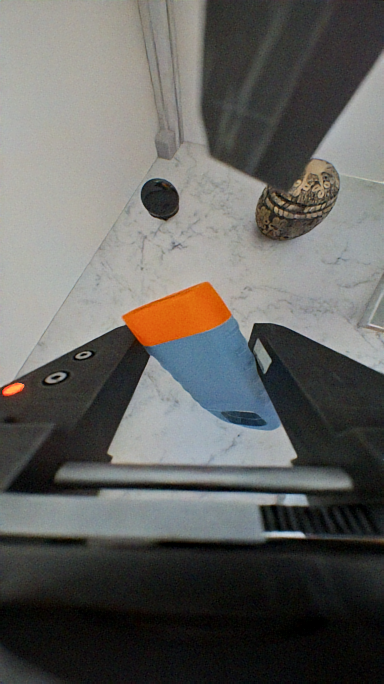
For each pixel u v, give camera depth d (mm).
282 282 271
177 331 69
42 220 203
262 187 293
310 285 269
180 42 212
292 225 223
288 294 268
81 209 236
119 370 64
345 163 274
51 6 139
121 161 254
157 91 244
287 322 263
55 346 275
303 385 51
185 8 190
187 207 294
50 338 277
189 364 83
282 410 62
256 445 244
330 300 264
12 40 131
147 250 288
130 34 192
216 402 105
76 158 203
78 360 65
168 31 199
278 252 277
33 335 264
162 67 221
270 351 72
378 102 211
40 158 176
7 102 142
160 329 70
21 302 226
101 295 282
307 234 279
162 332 71
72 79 169
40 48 144
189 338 71
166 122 278
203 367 83
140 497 243
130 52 199
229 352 75
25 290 223
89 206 244
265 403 100
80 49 164
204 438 248
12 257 195
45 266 231
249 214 288
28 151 166
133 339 79
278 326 89
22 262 206
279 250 278
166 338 73
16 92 144
